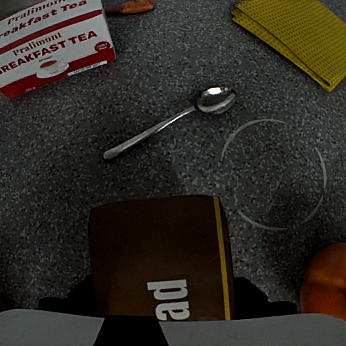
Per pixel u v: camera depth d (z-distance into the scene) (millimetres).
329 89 266
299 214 240
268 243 234
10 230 241
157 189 248
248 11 289
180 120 265
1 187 252
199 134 261
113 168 254
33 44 214
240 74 277
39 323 54
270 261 230
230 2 310
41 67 249
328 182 247
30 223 242
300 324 56
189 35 293
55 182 252
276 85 274
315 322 56
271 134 260
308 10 295
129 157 256
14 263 233
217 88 263
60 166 256
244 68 280
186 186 249
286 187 246
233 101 259
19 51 214
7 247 237
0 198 249
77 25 214
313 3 299
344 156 253
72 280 229
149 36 293
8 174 255
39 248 236
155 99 271
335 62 269
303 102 269
